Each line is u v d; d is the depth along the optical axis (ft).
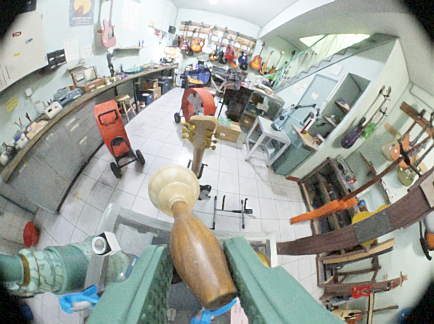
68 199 2.027
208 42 7.660
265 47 7.984
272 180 5.669
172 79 9.548
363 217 0.890
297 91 5.897
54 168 1.463
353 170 3.605
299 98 5.718
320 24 2.036
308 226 4.286
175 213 0.255
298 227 4.153
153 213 3.181
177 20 6.092
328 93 3.506
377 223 0.469
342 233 0.974
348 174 3.342
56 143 1.461
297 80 5.773
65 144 1.842
